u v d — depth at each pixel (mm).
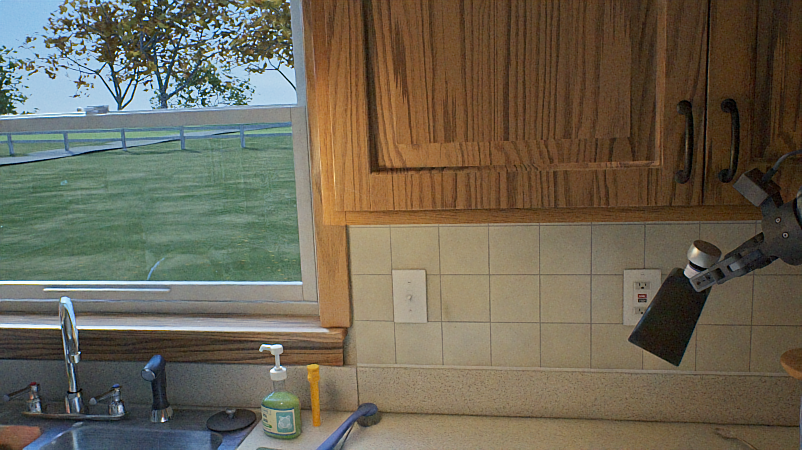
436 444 1370
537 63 1048
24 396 1663
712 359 1396
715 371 1399
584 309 1420
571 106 1051
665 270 1381
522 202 1087
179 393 1593
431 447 1359
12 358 1660
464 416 1486
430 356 1492
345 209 1135
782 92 1001
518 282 1433
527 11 1037
